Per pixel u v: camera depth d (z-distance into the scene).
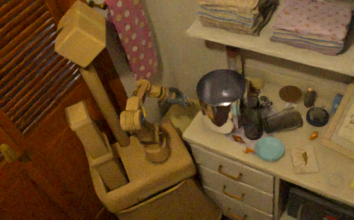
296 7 1.188
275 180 1.473
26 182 1.474
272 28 1.286
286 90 1.572
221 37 1.304
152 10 1.759
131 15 1.511
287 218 1.810
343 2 1.216
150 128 1.377
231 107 1.393
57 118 1.520
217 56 1.798
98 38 1.141
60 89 1.495
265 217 1.760
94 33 1.141
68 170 1.673
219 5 1.215
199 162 1.706
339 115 1.378
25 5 1.242
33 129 1.443
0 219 1.402
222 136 1.549
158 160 1.527
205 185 1.875
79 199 1.802
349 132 1.355
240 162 1.517
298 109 1.569
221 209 2.007
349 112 1.365
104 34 1.186
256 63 1.682
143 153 1.596
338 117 1.379
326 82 1.526
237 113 1.435
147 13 1.733
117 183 1.500
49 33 1.369
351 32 1.197
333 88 1.515
